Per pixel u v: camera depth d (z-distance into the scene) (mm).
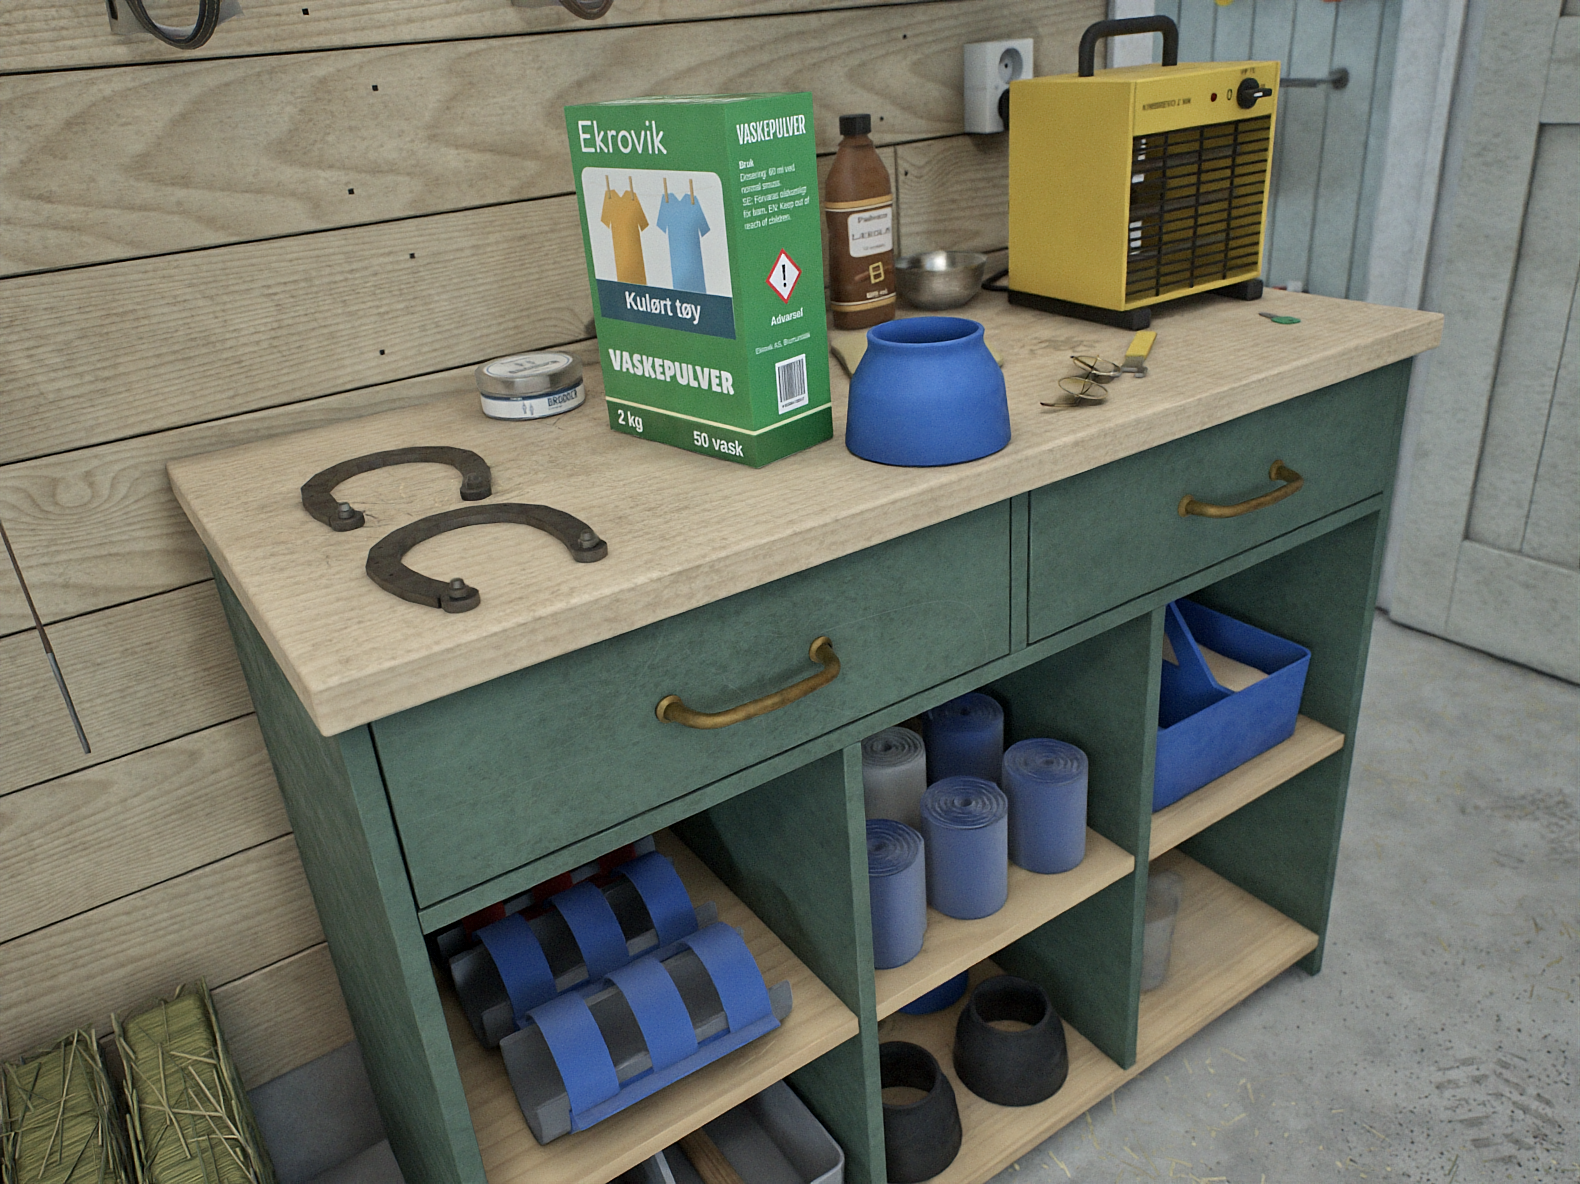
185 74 975
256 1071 1302
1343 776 1421
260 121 1015
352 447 1051
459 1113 837
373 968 934
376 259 1102
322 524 885
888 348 891
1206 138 1190
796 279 899
